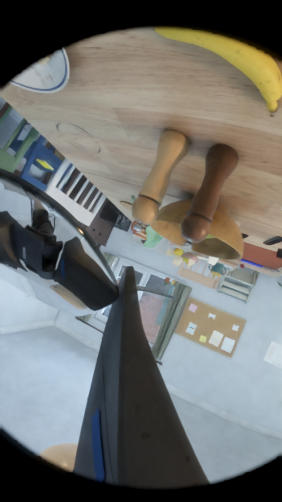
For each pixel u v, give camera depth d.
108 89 0.284
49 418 1.557
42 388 1.885
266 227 0.550
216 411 2.683
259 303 2.837
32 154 1.444
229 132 0.284
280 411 2.504
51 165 1.709
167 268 3.230
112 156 0.506
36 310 3.018
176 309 2.952
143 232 1.008
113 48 0.207
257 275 2.734
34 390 1.804
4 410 1.377
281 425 2.457
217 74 0.202
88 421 0.063
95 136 0.438
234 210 0.533
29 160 1.436
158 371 0.051
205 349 2.896
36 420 1.465
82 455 0.058
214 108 0.253
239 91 0.213
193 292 3.075
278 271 0.950
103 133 0.415
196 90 0.235
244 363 2.742
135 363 0.050
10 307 2.532
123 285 0.072
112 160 0.528
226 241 0.449
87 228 2.872
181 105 0.269
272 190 0.377
